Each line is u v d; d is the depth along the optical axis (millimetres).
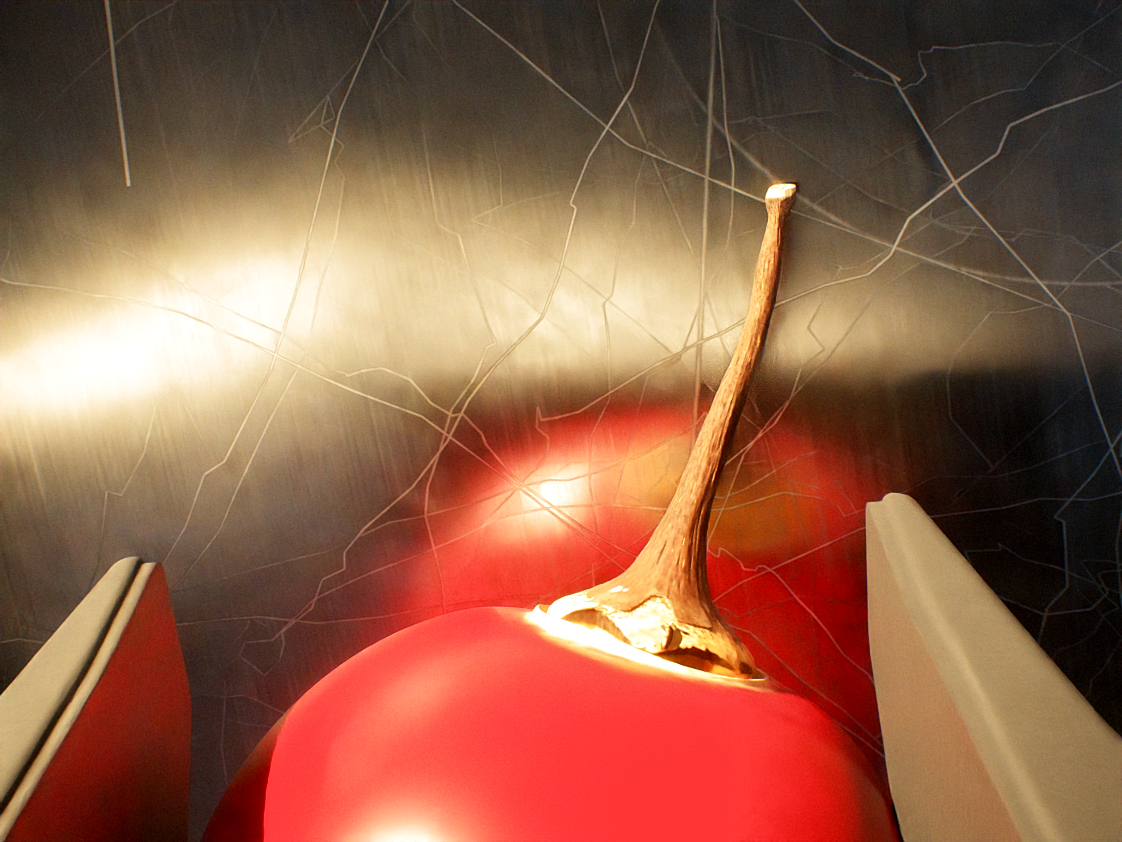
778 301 121
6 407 137
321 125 125
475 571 131
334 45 123
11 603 142
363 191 126
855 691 127
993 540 121
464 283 126
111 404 135
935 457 121
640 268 122
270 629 137
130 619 98
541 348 126
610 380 125
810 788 95
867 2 114
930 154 116
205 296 131
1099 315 116
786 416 123
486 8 120
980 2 113
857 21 115
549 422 127
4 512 140
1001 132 114
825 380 121
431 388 128
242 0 124
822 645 126
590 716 93
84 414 136
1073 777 74
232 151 127
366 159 125
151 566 104
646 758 91
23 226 133
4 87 130
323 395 131
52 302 134
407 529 132
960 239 117
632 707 94
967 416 120
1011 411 119
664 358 124
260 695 139
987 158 115
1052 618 122
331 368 130
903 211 117
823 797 96
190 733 108
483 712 94
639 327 123
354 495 132
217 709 140
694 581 107
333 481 132
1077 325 116
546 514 129
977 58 113
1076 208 114
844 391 121
